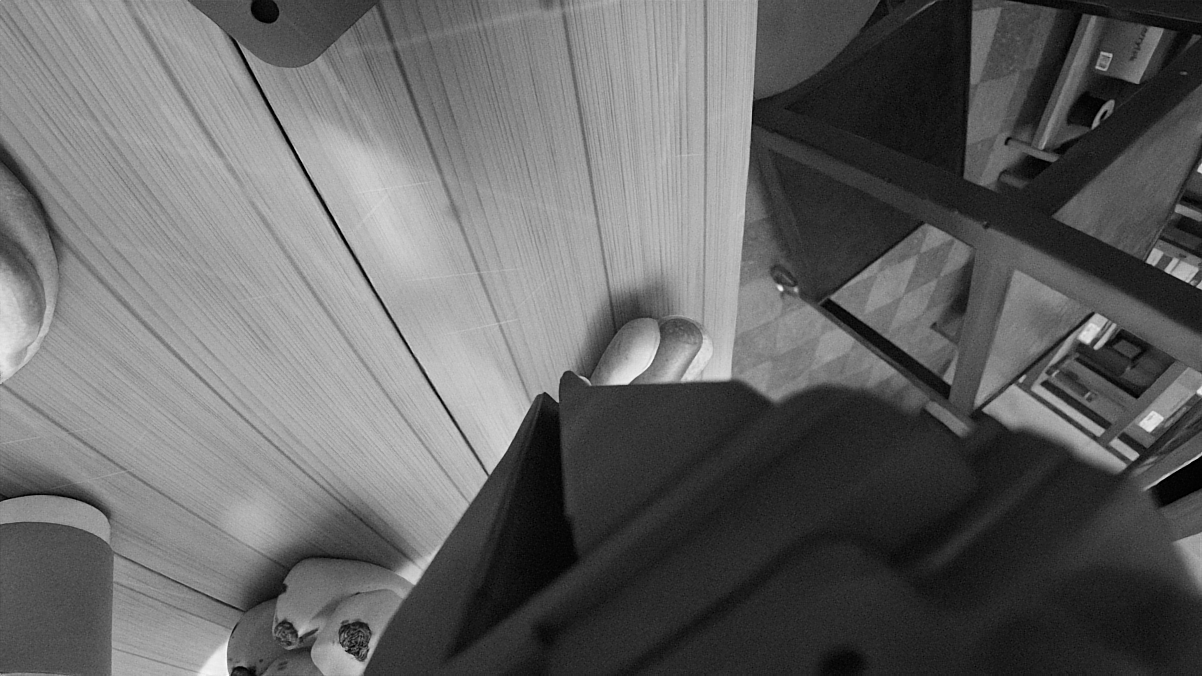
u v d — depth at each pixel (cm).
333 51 12.2
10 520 14.4
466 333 20.1
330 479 22.0
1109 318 49.2
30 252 10.7
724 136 19.4
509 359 22.1
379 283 17.1
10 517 14.5
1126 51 124.0
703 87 17.6
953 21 91.1
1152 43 117.5
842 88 90.4
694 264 23.4
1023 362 96.9
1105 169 54.1
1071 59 132.2
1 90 9.4
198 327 15.1
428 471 24.6
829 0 43.7
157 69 10.7
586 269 20.8
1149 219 79.9
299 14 10.6
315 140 13.4
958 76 102.0
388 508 25.1
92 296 13.0
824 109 91.9
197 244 13.6
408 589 26.3
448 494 26.5
